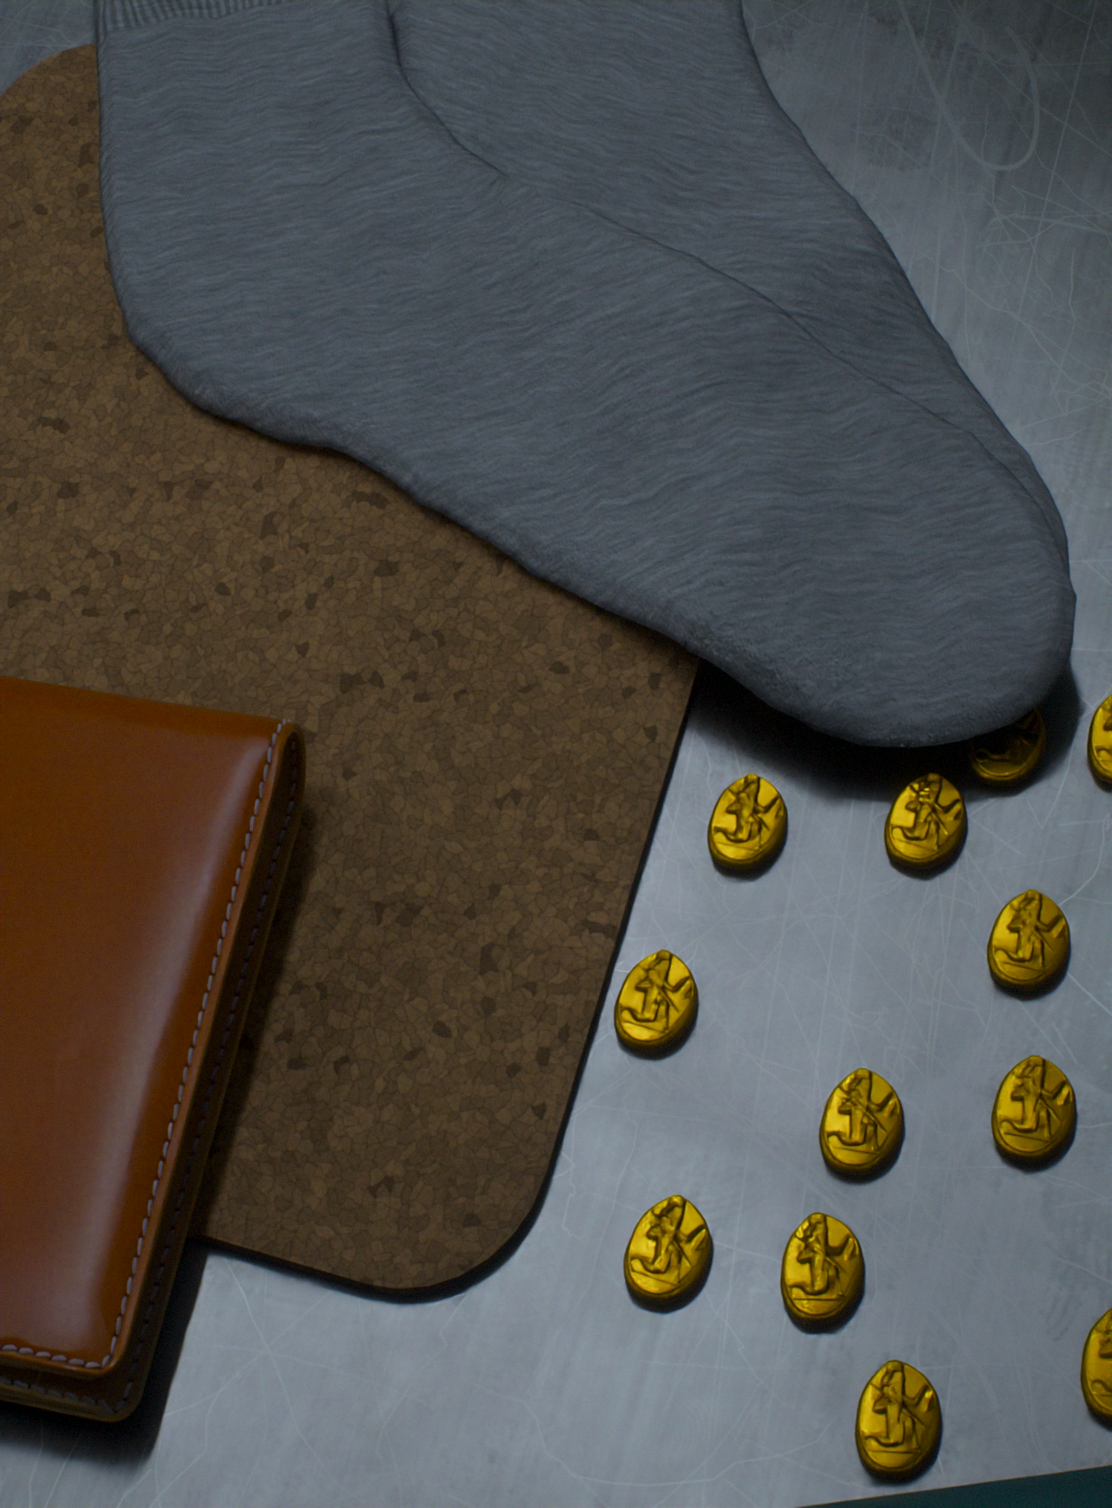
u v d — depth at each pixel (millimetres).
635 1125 571
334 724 616
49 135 699
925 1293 550
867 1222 557
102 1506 544
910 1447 533
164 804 585
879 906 588
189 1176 568
